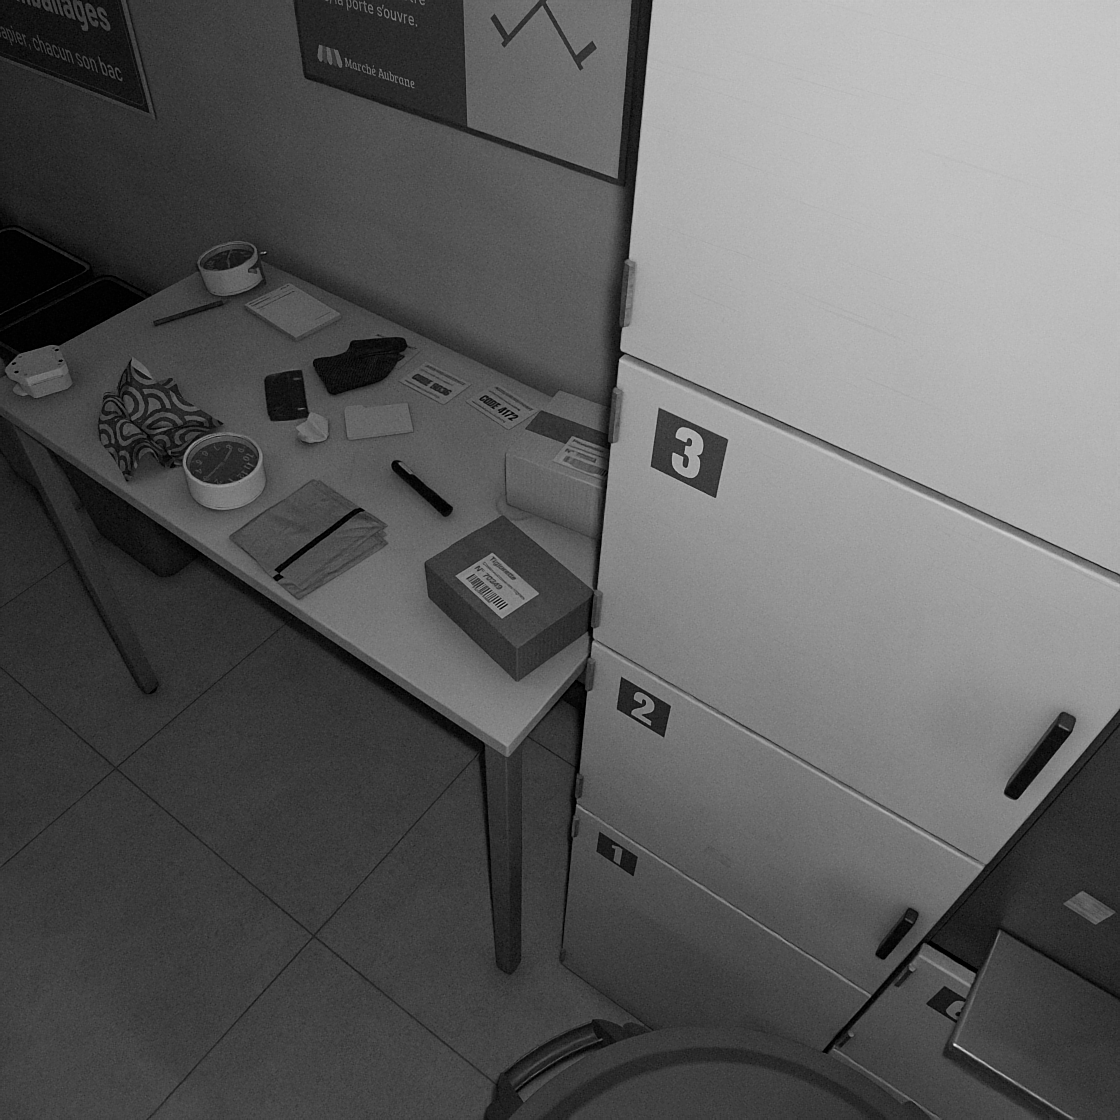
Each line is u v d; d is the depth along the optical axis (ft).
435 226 4.882
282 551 4.184
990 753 2.363
